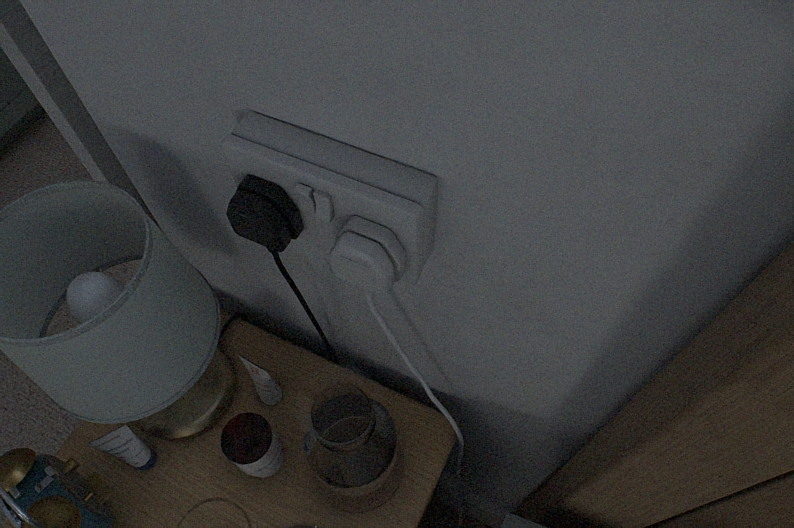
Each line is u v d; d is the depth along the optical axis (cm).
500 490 93.9
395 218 36.1
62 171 162.0
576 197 32.6
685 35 22.6
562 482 57.8
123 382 45.9
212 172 50.5
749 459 30.6
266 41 34.0
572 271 38.3
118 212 50.8
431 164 36.1
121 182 77.7
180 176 54.1
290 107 38.0
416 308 53.6
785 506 37.8
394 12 28.2
